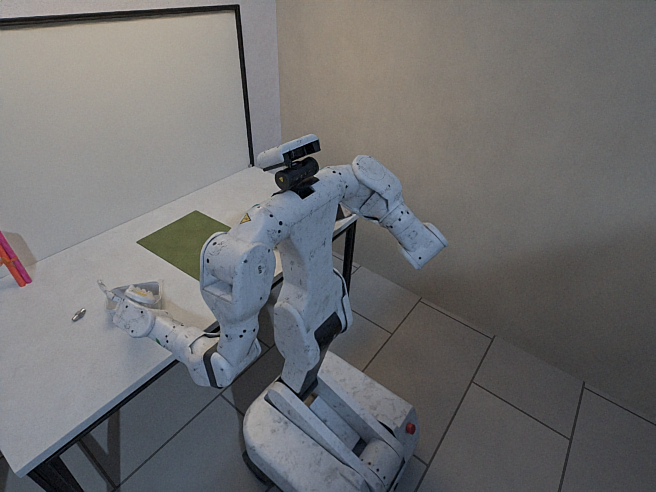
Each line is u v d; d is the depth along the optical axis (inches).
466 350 85.21
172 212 73.54
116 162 64.34
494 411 73.82
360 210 42.42
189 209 74.68
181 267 60.77
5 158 51.68
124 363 46.46
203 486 61.07
